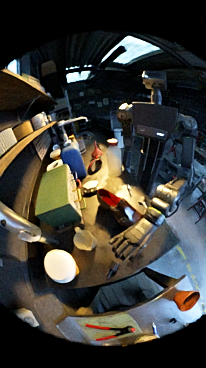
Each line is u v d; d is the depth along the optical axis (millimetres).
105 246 329
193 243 805
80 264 277
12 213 144
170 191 209
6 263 86
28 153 478
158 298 140
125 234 200
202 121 2062
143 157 797
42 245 321
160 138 442
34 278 148
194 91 1235
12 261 119
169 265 719
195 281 366
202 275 371
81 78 2148
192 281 395
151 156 736
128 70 1397
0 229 141
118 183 551
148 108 341
